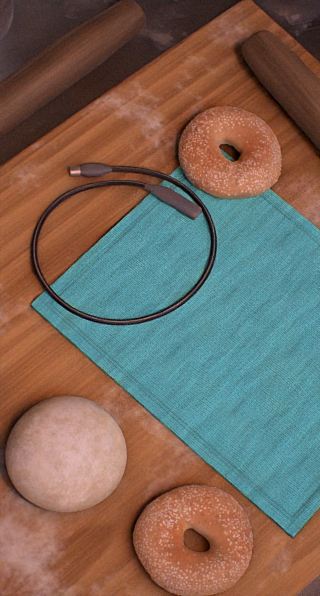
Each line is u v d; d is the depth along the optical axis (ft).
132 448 2.997
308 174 3.349
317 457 3.008
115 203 3.267
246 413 3.042
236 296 3.169
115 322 3.098
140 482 2.963
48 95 3.403
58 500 2.819
